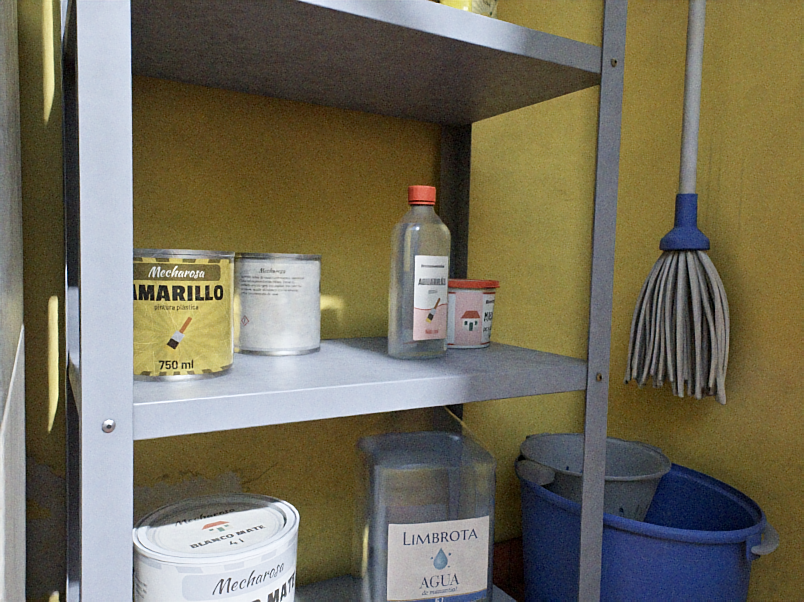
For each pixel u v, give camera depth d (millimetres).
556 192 1148
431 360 741
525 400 1145
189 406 513
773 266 905
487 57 667
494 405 1109
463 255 1006
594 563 763
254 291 739
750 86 932
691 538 749
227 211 853
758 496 928
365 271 964
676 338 928
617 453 1050
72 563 774
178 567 606
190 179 826
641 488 890
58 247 757
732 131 956
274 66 718
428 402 630
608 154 727
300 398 561
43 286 752
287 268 739
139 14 577
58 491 775
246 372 634
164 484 837
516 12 1074
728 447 967
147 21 593
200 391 539
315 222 917
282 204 891
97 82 461
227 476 878
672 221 1046
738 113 948
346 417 965
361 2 564
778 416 902
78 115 457
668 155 1052
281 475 918
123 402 485
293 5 545
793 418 884
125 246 478
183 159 820
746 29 937
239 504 757
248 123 859
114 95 467
